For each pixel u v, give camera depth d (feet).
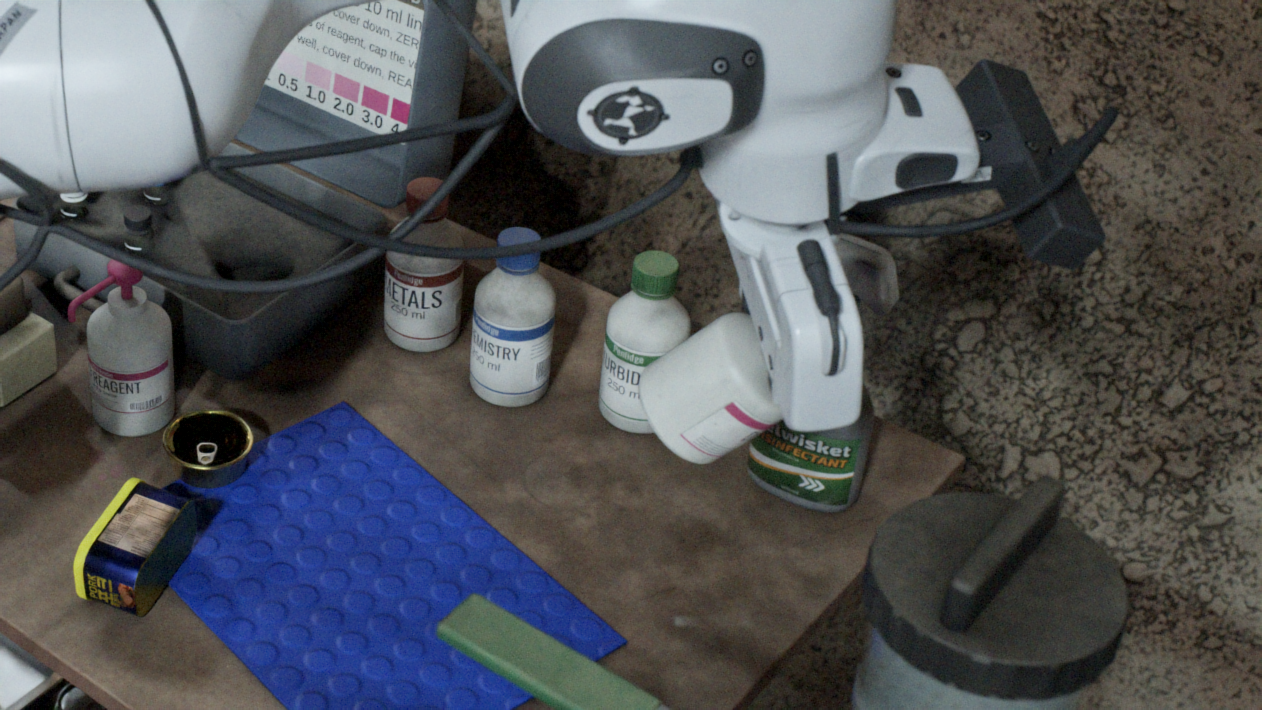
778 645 4.700
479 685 4.628
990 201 6.776
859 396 3.427
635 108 3.158
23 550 5.054
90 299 5.670
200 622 4.834
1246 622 6.320
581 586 4.876
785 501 5.079
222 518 5.101
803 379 3.399
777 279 3.437
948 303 6.882
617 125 3.189
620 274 7.698
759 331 3.607
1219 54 6.145
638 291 5.127
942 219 6.889
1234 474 6.299
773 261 3.462
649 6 3.109
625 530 5.021
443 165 5.858
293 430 5.356
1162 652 6.496
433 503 5.112
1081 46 6.440
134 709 4.628
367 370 5.557
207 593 4.896
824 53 3.121
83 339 5.718
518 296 5.228
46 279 5.952
